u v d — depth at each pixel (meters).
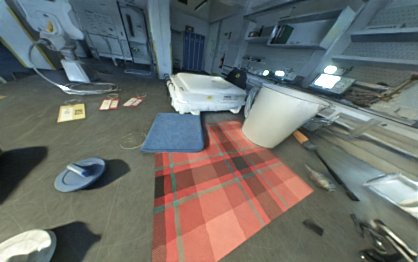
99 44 4.510
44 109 0.273
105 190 0.156
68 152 0.193
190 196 0.168
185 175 0.195
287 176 0.234
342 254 0.144
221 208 0.162
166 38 2.730
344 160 0.321
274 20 2.481
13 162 0.165
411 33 1.074
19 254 0.091
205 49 6.034
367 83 1.315
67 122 0.251
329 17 1.632
